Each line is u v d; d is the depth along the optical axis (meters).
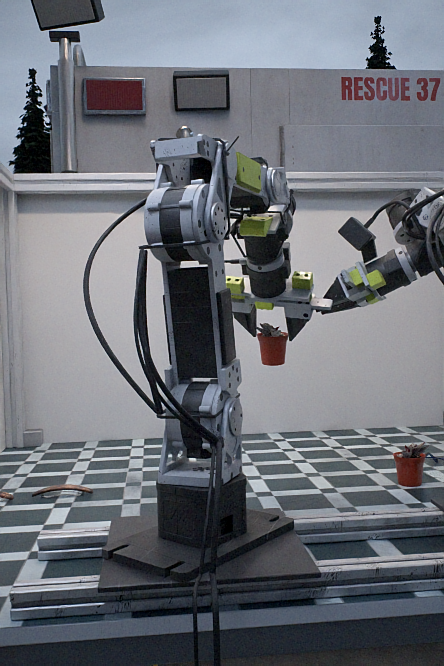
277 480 1.196
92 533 0.844
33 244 1.573
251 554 0.742
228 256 1.623
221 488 0.746
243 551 0.744
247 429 1.644
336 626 0.707
